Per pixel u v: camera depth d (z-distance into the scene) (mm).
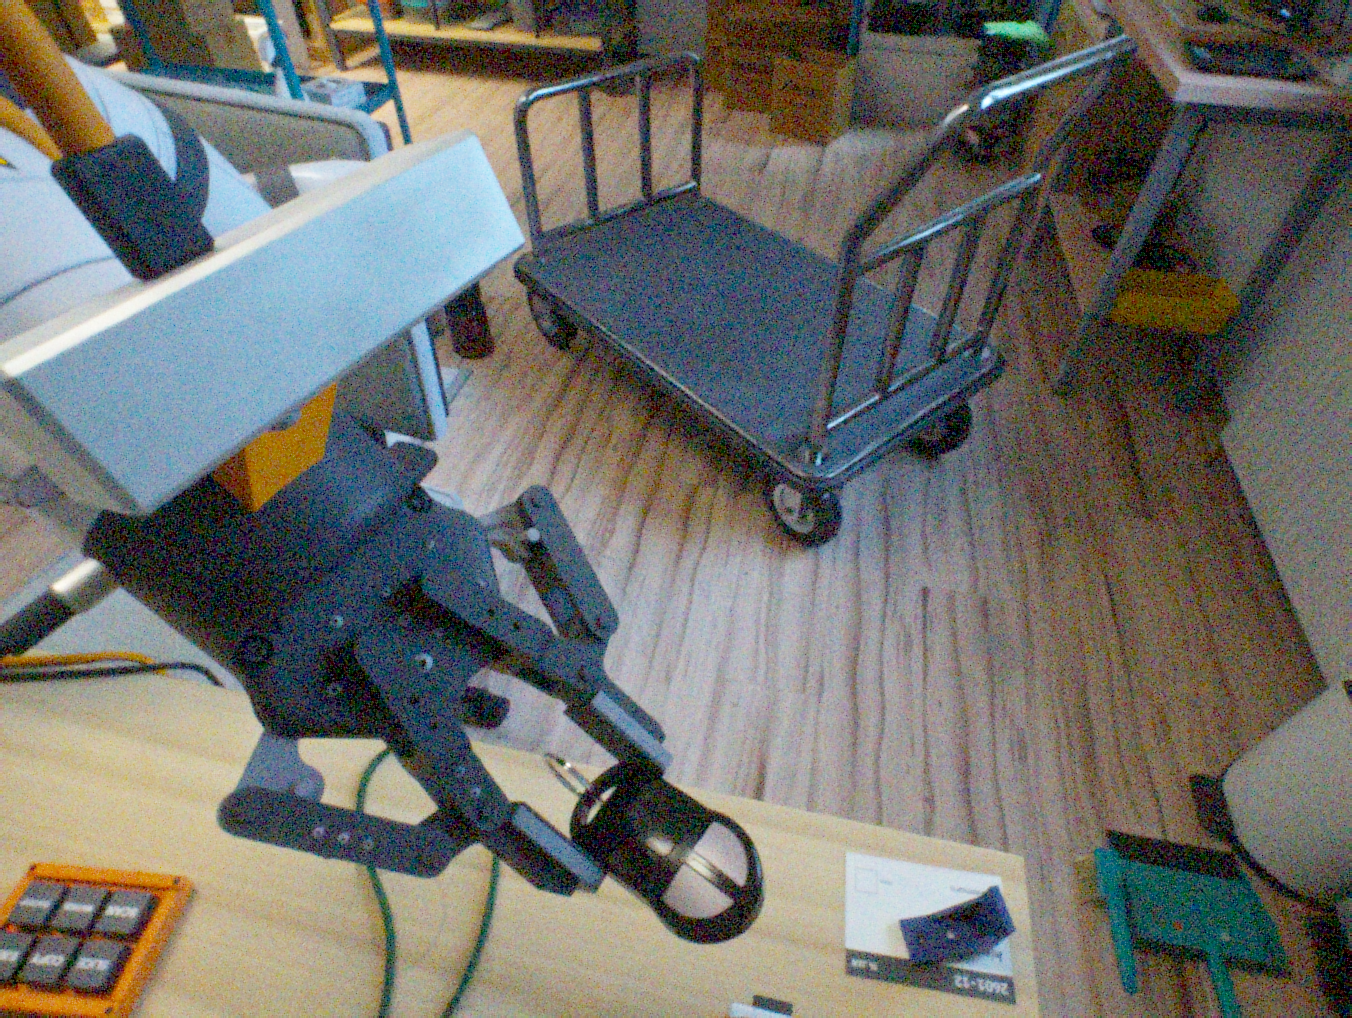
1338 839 1040
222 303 110
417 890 473
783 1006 415
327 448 204
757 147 3181
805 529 1582
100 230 108
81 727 545
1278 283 1787
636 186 2893
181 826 498
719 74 3613
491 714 1301
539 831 222
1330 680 1264
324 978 440
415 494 238
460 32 3536
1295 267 1732
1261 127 1969
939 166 3075
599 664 250
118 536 184
